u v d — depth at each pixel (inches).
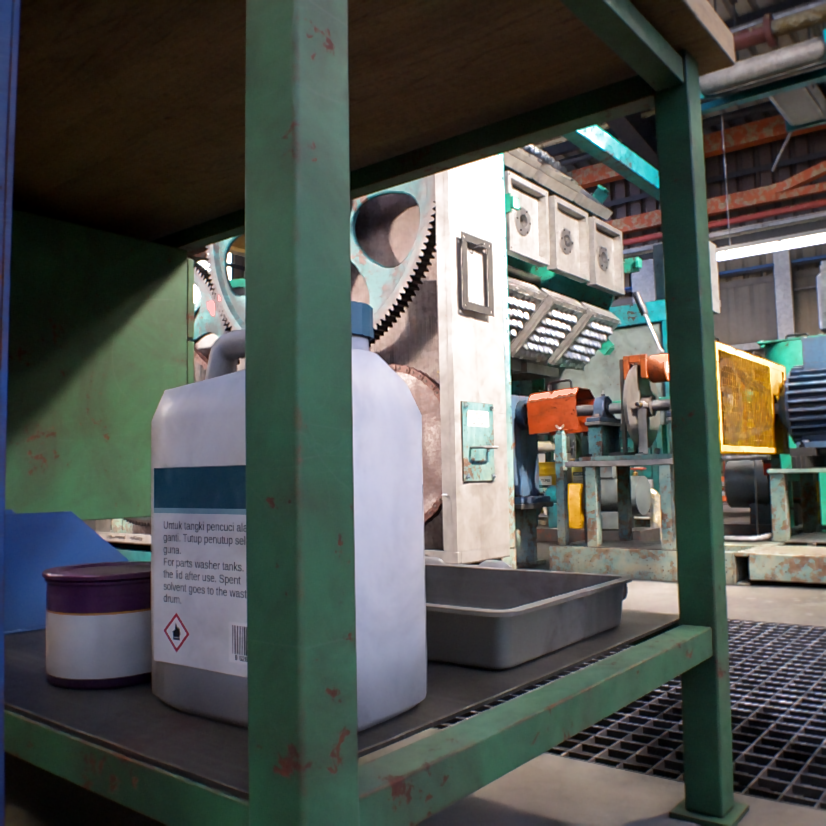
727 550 108.60
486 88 37.72
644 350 179.54
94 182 48.42
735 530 167.44
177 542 21.30
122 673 23.94
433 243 112.60
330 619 15.29
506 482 108.81
